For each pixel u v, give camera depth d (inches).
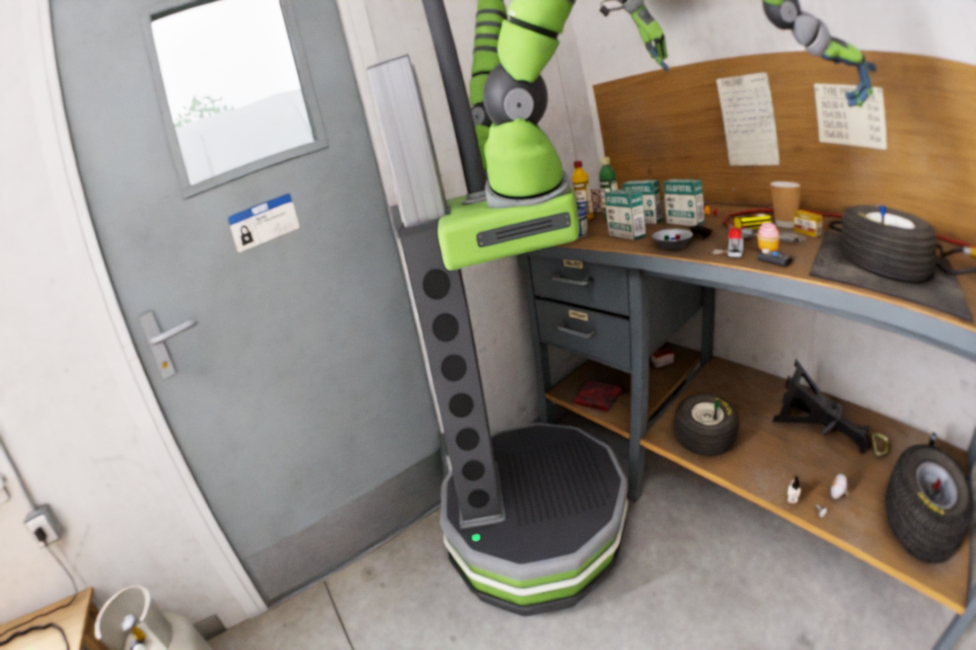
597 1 50.25
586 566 37.93
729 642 28.01
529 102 23.26
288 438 50.32
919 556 11.89
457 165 52.81
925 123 12.27
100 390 38.55
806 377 35.04
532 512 43.53
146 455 42.31
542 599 39.34
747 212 38.41
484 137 40.08
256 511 50.25
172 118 36.42
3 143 27.61
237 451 47.61
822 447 30.21
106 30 30.35
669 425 46.23
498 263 59.18
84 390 37.64
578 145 62.27
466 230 27.93
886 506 18.22
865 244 16.91
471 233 27.96
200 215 40.36
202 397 44.44
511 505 45.66
